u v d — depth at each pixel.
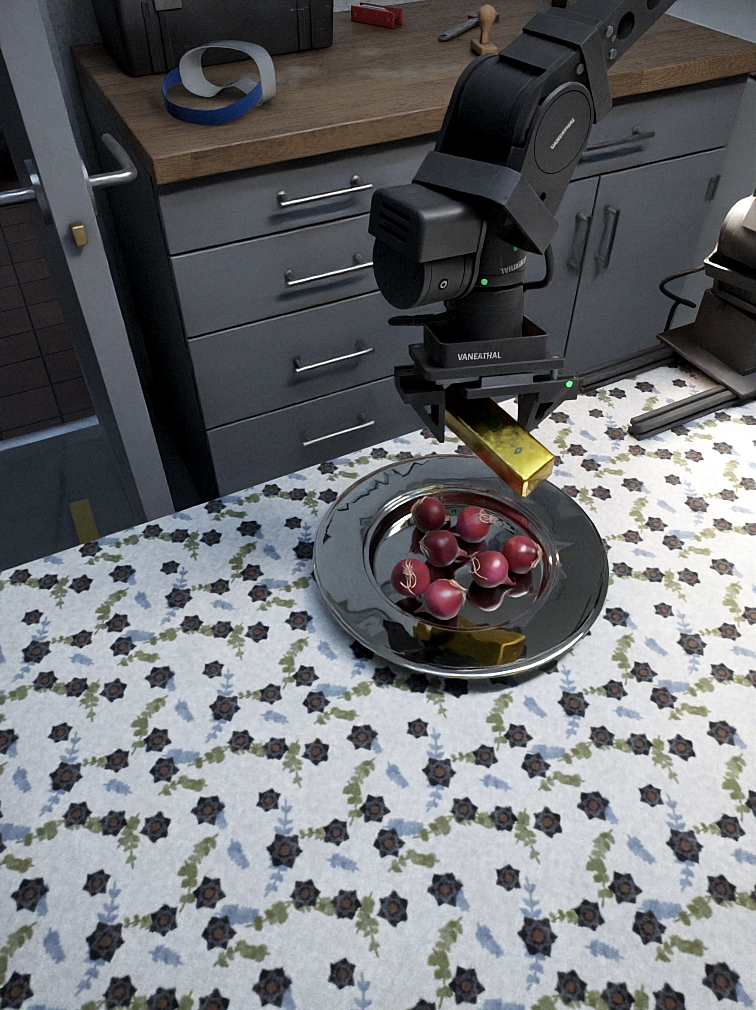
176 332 1.376
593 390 0.906
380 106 1.210
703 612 0.676
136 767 0.577
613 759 0.579
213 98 1.242
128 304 1.860
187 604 0.686
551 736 0.593
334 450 1.627
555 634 0.631
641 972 0.479
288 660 0.643
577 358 1.786
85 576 0.709
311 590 0.696
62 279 1.069
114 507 1.853
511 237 0.525
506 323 0.557
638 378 0.922
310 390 1.493
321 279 1.344
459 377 0.563
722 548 0.728
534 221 0.494
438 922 0.500
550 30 0.472
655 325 1.836
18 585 0.702
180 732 0.597
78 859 0.530
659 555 0.723
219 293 1.274
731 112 1.515
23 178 1.235
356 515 0.730
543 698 0.616
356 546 0.703
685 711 0.607
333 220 1.289
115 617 0.676
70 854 0.533
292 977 0.479
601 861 0.527
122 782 0.569
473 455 0.790
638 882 0.517
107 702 0.616
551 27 0.473
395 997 0.471
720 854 0.530
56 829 0.545
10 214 3.004
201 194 1.156
